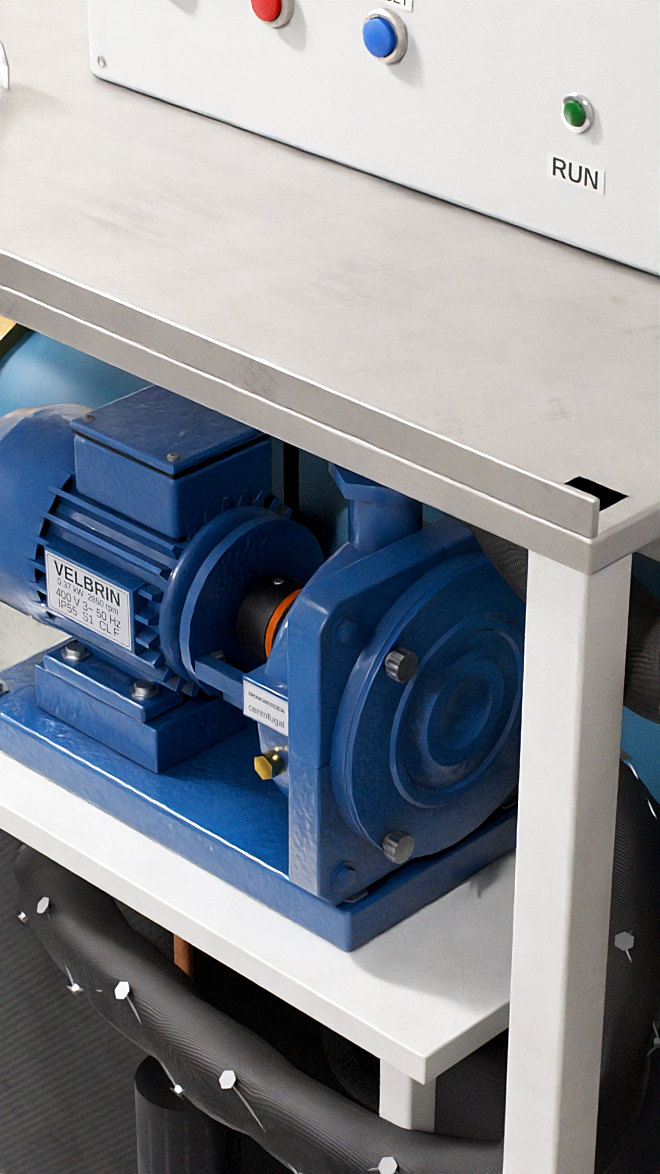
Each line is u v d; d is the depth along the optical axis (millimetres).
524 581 1485
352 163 1725
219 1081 1720
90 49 1860
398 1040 1627
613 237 1598
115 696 1807
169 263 1606
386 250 1623
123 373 2026
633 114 1556
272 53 1739
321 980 1675
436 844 1705
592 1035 1515
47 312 1559
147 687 1803
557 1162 1536
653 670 1408
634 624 1422
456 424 1431
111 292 1572
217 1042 1735
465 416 1439
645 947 1663
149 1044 1776
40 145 1765
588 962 1485
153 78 1825
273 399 1452
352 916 1684
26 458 1825
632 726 1714
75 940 1845
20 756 1869
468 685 1668
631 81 1549
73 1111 2197
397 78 1672
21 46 1925
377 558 1622
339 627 1586
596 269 1600
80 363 2046
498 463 1353
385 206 1680
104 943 1826
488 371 1485
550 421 1435
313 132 1739
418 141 1679
